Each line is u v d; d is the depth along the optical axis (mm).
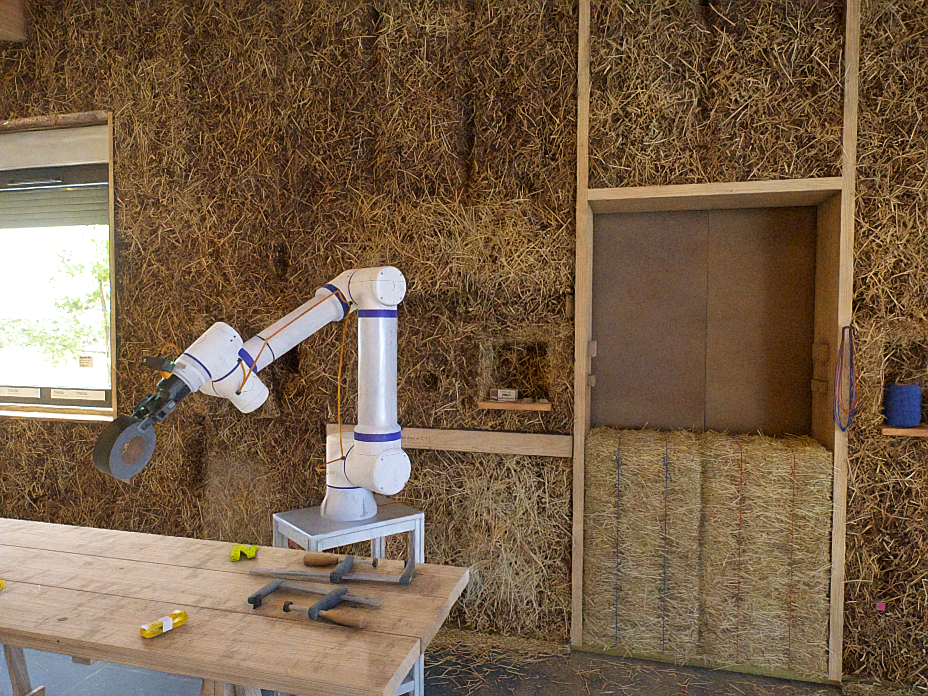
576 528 2811
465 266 2919
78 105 3459
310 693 1215
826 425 2650
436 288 2952
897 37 2431
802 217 2861
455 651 2861
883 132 2517
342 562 1718
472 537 2993
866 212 2524
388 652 1308
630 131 2723
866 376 2499
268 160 3153
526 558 2856
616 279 3079
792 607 2595
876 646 2539
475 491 2898
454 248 2965
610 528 2782
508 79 2880
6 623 1425
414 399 3025
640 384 3067
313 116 3117
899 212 2464
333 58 3068
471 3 2947
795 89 2561
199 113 3295
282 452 3211
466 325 2960
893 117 2455
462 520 2972
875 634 2553
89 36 3404
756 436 2868
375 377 2161
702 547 2702
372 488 2162
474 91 2932
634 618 2758
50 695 2517
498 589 2946
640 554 2737
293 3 3104
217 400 3265
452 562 3011
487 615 2960
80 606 1513
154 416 1666
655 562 2723
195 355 1765
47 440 3601
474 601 2974
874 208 2503
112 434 1616
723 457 2641
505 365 3097
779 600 2619
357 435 2183
